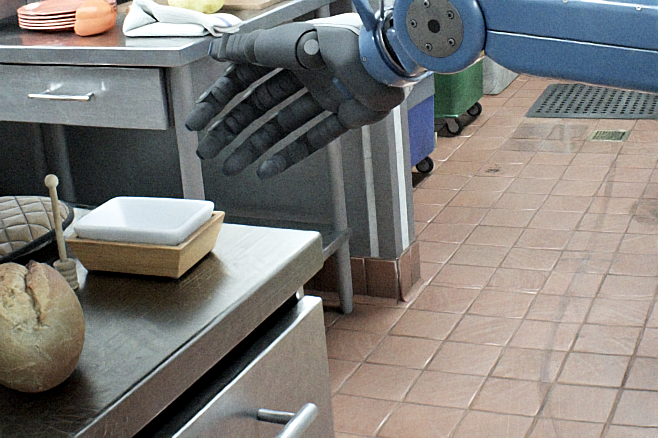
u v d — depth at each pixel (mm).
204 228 1013
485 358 2617
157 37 2246
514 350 2644
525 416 2325
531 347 2649
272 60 934
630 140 4275
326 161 2865
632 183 3778
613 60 730
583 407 2332
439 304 2954
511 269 3146
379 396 2476
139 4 2271
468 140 4481
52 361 768
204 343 878
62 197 3251
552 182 3873
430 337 2759
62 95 2230
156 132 3199
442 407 2403
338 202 2872
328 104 969
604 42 730
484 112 4885
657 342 2592
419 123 3913
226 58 989
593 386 2421
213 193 3162
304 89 2973
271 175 994
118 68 2207
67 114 2285
